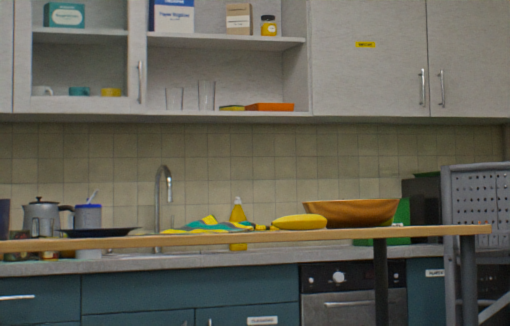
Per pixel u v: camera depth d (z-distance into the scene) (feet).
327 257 15.055
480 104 17.496
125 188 16.131
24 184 15.569
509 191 14.312
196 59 16.805
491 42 17.734
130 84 15.288
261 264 14.835
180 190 16.455
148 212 16.219
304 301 14.934
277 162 17.129
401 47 17.067
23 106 14.671
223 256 14.474
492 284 15.526
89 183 15.933
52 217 14.837
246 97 17.045
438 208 16.615
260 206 16.922
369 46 16.847
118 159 16.147
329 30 16.615
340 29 16.691
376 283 10.822
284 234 8.683
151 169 16.323
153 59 16.537
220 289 14.525
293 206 17.137
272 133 17.160
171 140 16.503
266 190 16.995
